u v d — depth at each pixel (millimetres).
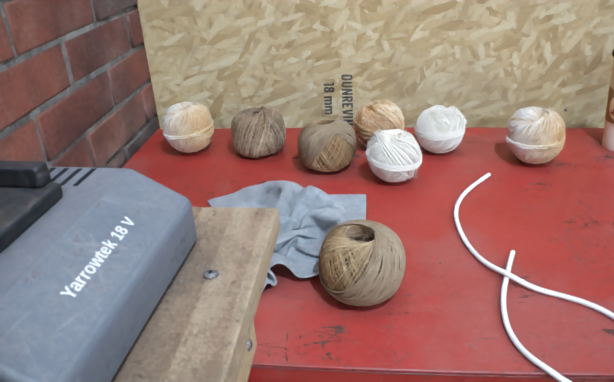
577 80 971
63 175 297
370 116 837
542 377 452
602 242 614
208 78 1052
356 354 484
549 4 912
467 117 1032
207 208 355
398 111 852
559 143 758
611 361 455
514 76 982
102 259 240
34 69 691
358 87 1028
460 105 1022
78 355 199
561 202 700
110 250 245
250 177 814
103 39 876
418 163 748
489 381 460
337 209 660
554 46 946
